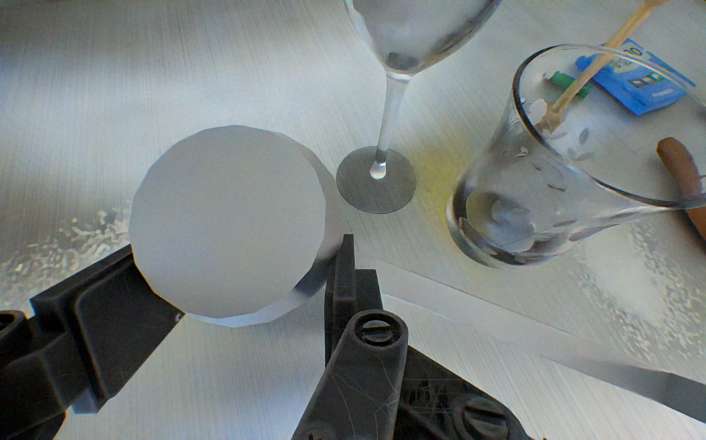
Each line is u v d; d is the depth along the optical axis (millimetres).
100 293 66
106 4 279
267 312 73
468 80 262
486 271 179
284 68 253
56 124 209
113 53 247
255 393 142
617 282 180
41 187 185
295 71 252
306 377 147
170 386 141
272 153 77
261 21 282
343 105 237
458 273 177
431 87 254
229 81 241
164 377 143
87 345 63
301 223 74
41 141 202
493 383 151
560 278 180
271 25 280
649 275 185
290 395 143
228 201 74
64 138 204
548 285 177
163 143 208
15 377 53
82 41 252
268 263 72
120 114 217
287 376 146
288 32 277
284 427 137
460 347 158
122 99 224
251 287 71
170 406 137
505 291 174
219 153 77
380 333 56
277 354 150
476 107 246
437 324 163
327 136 220
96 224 176
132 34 261
